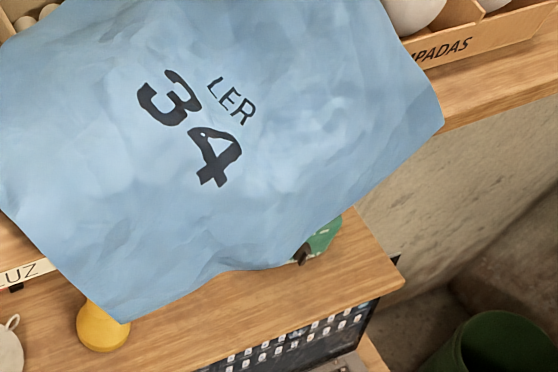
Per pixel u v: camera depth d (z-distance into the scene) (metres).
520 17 0.396
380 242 1.280
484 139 1.024
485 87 0.403
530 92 0.410
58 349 0.681
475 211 1.355
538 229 1.512
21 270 0.347
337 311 0.720
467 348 1.681
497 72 0.409
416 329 1.820
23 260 0.343
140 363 0.676
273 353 0.861
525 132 1.069
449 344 1.535
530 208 1.512
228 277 0.723
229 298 0.712
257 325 0.698
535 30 0.416
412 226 1.272
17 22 0.388
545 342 1.493
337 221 0.670
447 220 1.331
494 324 1.560
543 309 1.582
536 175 1.304
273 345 0.842
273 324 0.699
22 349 0.663
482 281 1.743
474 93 0.401
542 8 0.396
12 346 0.674
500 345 1.608
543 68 0.412
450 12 0.400
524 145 1.122
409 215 1.205
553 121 1.076
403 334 1.813
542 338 1.496
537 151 1.177
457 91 0.402
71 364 0.674
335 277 0.726
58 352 0.680
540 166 1.262
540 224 1.502
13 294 0.709
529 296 1.609
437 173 1.073
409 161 0.981
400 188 1.065
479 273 1.743
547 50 0.419
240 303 0.709
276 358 0.878
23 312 0.700
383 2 0.380
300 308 0.708
